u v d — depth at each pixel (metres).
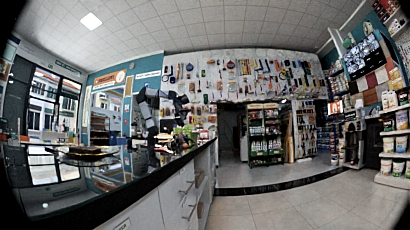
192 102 4.194
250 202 1.682
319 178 1.918
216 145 3.986
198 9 2.879
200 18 3.232
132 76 4.669
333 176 1.755
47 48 1.957
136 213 0.224
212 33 3.939
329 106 2.584
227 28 3.694
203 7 2.815
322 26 2.814
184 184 0.609
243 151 4.448
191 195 0.706
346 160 1.938
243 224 1.157
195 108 4.221
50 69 2.562
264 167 3.531
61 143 1.565
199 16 3.149
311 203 1.219
